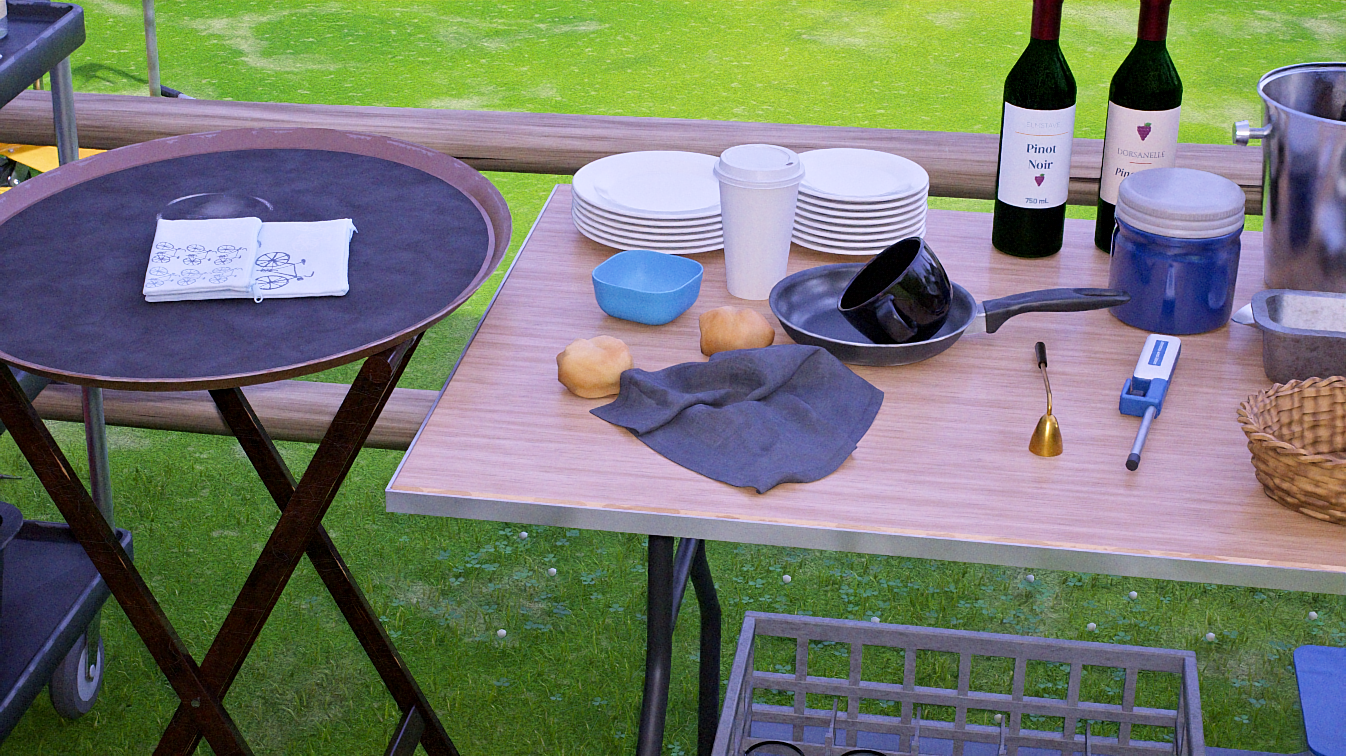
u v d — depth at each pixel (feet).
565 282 7.991
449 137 9.451
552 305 7.812
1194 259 7.552
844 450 6.813
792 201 7.759
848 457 6.847
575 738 9.931
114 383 6.804
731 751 8.265
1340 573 6.305
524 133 9.430
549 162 9.463
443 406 7.105
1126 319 7.730
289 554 7.570
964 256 8.266
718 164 7.787
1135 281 7.652
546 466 6.762
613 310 7.650
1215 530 6.487
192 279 7.424
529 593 10.940
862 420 7.056
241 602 7.675
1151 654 8.549
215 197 8.243
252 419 8.732
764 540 6.520
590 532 11.422
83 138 9.703
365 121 9.520
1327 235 7.750
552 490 6.630
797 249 8.298
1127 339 7.644
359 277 7.615
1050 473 6.778
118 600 7.671
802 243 8.211
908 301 7.286
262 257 7.712
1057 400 7.220
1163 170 7.798
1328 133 7.571
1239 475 6.788
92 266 7.659
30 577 9.767
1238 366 7.470
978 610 10.841
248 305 7.395
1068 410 7.157
